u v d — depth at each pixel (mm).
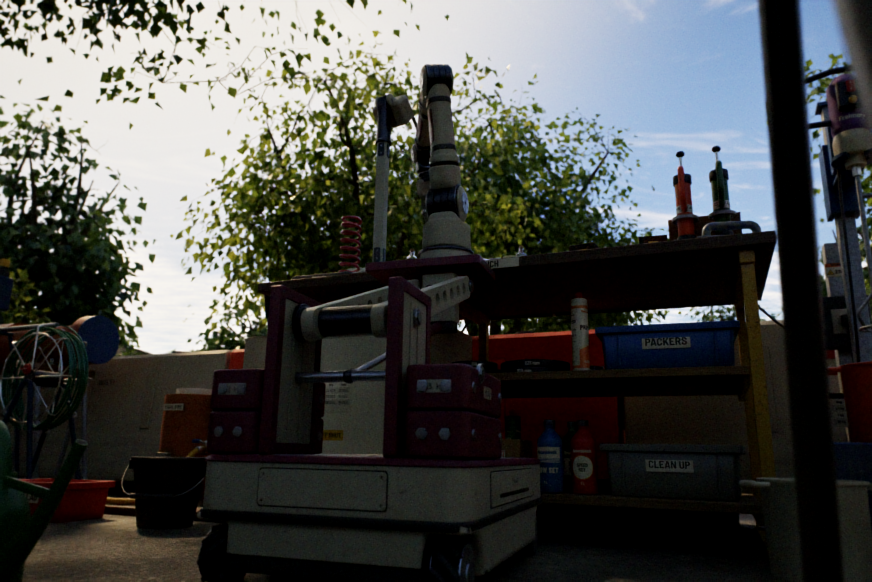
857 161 1920
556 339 2865
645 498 1849
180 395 2971
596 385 2149
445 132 1973
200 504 2670
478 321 2725
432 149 1981
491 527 1205
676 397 2599
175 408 2960
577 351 2036
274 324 1255
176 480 2106
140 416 3702
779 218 573
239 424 1230
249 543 1171
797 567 1407
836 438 2346
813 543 579
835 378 2402
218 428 1239
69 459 1049
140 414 3707
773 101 564
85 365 2986
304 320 1281
